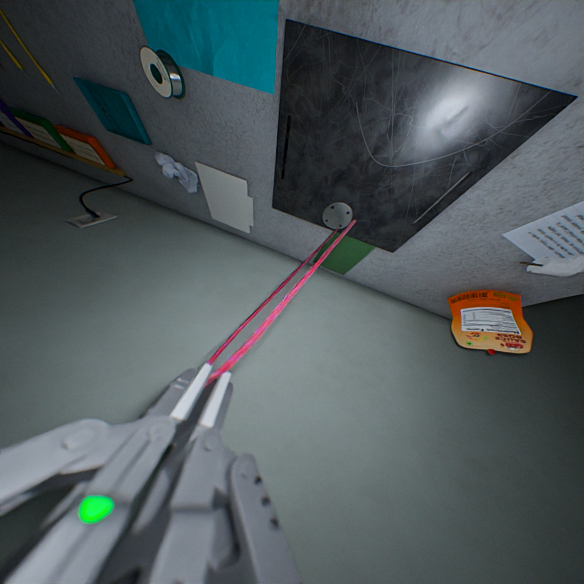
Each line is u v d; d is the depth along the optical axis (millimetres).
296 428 302
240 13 204
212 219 565
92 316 354
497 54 166
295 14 190
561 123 183
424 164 242
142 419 60
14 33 318
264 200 419
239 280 482
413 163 245
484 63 172
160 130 370
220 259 518
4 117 504
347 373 378
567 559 264
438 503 277
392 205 303
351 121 234
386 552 237
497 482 307
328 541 234
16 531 198
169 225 570
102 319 354
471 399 393
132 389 294
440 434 338
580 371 505
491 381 431
